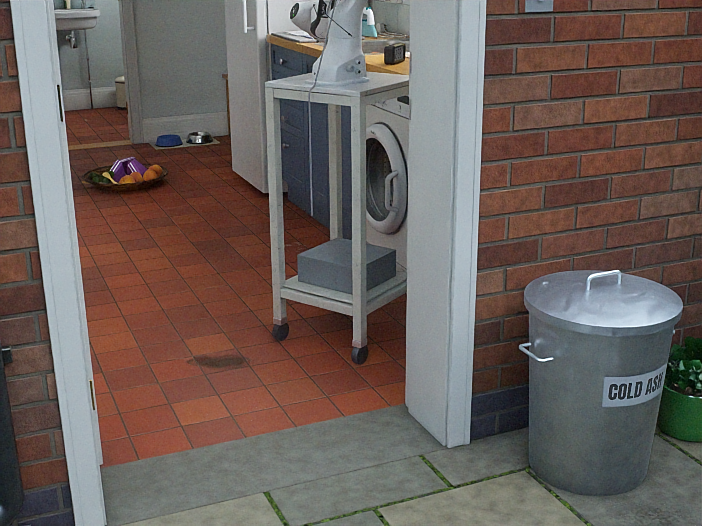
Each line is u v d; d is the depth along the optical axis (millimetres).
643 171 2693
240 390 3057
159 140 6515
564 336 2334
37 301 2105
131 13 6352
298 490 2506
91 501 2301
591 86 2525
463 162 2427
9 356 2094
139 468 2607
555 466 2484
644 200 2723
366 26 4690
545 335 2385
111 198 5279
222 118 6836
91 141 6739
